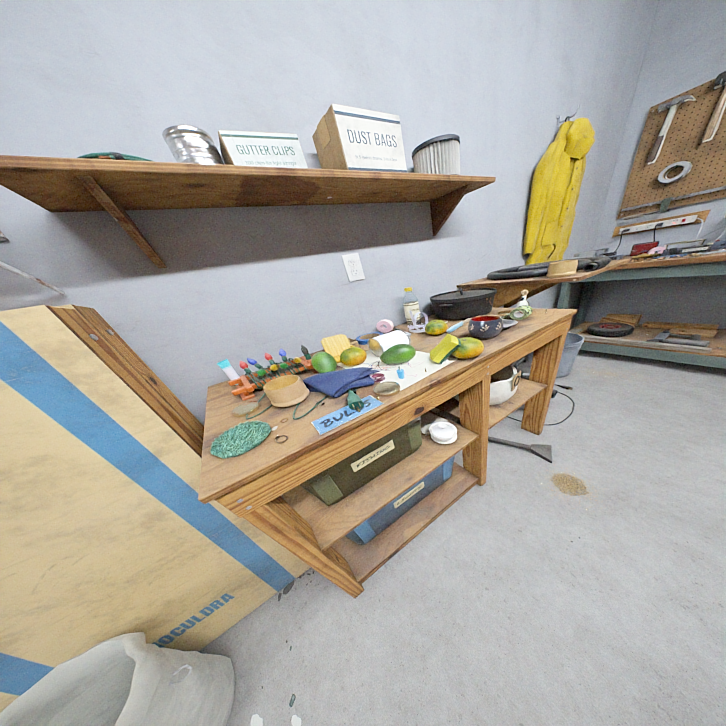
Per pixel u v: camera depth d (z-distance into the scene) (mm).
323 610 698
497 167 1025
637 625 572
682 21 1181
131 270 542
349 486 631
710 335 1491
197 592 618
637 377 1491
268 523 405
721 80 1141
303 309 792
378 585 731
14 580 436
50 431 419
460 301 859
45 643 479
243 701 567
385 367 616
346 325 905
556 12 901
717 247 1278
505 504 895
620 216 1662
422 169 735
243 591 688
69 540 464
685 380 1384
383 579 743
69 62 410
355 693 550
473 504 916
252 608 716
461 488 923
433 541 819
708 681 488
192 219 566
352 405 439
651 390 1354
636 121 1429
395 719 509
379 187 646
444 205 864
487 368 625
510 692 516
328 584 756
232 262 639
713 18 1125
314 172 504
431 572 739
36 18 381
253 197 558
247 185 491
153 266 559
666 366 1548
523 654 560
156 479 518
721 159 1277
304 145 630
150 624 575
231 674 591
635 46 1234
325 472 542
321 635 650
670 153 1384
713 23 1130
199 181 439
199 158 458
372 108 685
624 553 701
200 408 731
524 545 763
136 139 478
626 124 1461
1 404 385
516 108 964
